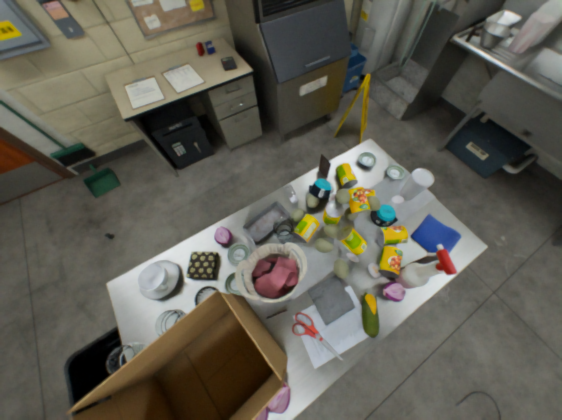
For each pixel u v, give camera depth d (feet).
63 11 4.408
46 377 4.676
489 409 4.514
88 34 4.862
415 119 8.333
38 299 5.363
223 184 6.923
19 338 4.991
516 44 5.185
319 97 6.836
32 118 5.402
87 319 5.179
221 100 5.788
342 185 3.327
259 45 5.289
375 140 7.829
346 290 2.761
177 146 6.378
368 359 4.880
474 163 7.100
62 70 5.062
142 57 5.694
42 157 6.105
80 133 6.210
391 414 4.462
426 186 2.895
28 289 5.464
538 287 5.612
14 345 4.930
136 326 2.560
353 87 9.042
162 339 1.669
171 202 6.613
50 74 5.003
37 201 6.581
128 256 5.862
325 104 7.258
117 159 7.326
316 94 6.659
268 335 2.310
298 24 5.196
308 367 2.400
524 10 5.567
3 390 4.571
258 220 3.172
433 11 7.315
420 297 2.736
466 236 3.107
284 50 5.264
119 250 5.933
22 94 4.996
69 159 6.329
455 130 6.753
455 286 5.602
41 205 6.522
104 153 6.994
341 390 4.629
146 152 7.473
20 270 5.669
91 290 5.469
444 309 5.356
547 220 6.472
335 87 6.898
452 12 6.917
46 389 4.585
